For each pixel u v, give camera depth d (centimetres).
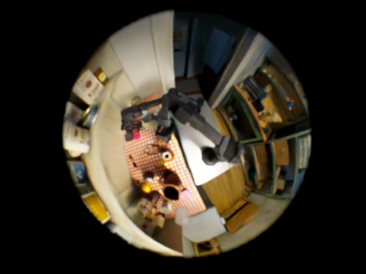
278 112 45.0
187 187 40.5
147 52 20.4
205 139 65.8
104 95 12.4
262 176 75.9
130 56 16.3
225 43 83.2
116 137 36.0
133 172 38.5
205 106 77.1
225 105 156.6
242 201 88.4
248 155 110.0
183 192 36.0
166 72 43.8
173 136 50.2
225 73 70.8
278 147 41.1
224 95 116.7
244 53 25.2
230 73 63.5
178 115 17.7
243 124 142.5
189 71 172.5
